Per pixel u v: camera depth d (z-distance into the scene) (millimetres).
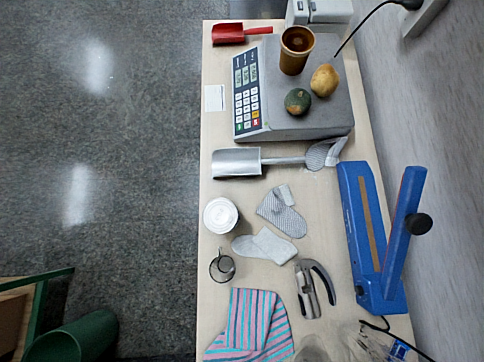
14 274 1306
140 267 1335
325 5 624
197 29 1824
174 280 1321
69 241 1363
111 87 1657
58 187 1448
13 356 1036
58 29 1785
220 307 540
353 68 739
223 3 1907
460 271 429
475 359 406
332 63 603
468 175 405
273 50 609
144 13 1853
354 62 745
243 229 591
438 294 482
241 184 623
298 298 550
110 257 1345
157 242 1375
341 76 592
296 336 528
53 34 1771
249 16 1051
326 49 615
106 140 1544
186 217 1420
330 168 643
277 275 563
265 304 527
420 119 512
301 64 548
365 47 732
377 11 659
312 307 543
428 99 487
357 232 536
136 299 1289
